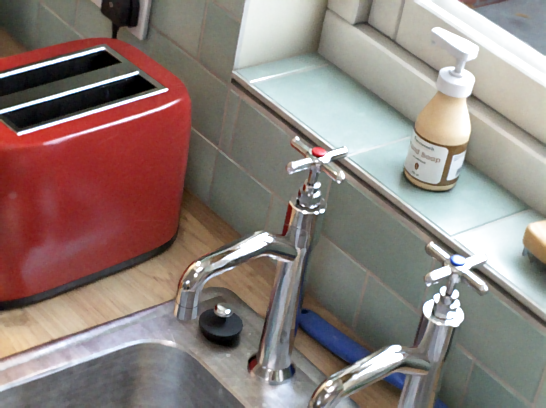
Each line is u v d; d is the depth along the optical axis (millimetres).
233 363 1544
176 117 1579
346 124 1618
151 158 1576
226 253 1393
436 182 1527
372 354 1304
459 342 1499
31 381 1477
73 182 1512
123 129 1529
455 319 1326
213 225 1740
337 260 1612
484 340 1472
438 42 1487
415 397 1365
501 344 1455
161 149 1580
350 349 1562
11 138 1464
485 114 1576
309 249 1449
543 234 1443
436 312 1323
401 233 1525
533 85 1534
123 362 1550
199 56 1710
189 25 1711
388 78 1662
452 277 1298
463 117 1503
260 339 1527
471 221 1505
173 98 1575
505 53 1562
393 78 1656
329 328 1592
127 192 1575
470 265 1307
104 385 1547
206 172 1753
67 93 1548
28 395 1484
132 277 1636
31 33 1974
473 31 1591
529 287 1429
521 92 1548
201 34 1700
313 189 1421
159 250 1665
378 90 1678
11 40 2007
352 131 1608
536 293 1423
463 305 1482
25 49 1994
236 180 1713
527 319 1423
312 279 1652
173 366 1564
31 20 1966
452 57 1610
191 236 1715
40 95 1535
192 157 1767
